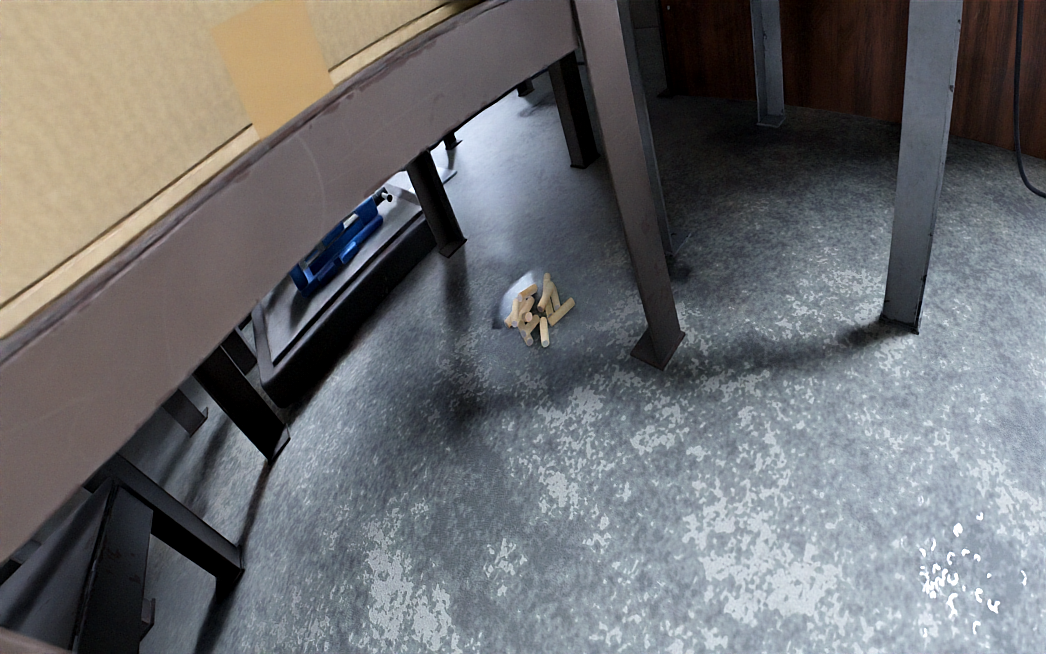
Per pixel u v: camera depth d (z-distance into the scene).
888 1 0.665
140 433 0.385
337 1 0.147
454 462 0.370
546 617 0.277
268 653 0.214
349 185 0.142
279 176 0.110
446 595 0.281
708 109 0.893
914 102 0.317
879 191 0.620
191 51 0.086
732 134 0.791
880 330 0.444
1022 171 0.522
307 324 0.459
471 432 0.394
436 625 0.264
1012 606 0.254
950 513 0.309
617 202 0.330
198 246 0.082
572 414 0.405
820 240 0.553
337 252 0.561
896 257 0.402
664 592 0.292
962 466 0.334
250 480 0.337
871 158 0.689
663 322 0.423
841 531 0.313
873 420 0.375
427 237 0.638
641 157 0.344
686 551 0.312
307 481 0.345
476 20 0.187
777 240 0.560
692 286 0.516
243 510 0.307
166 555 0.248
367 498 0.337
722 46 0.859
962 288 0.473
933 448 0.349
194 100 0.091
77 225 0.056
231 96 0.107
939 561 0.287
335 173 0.135
